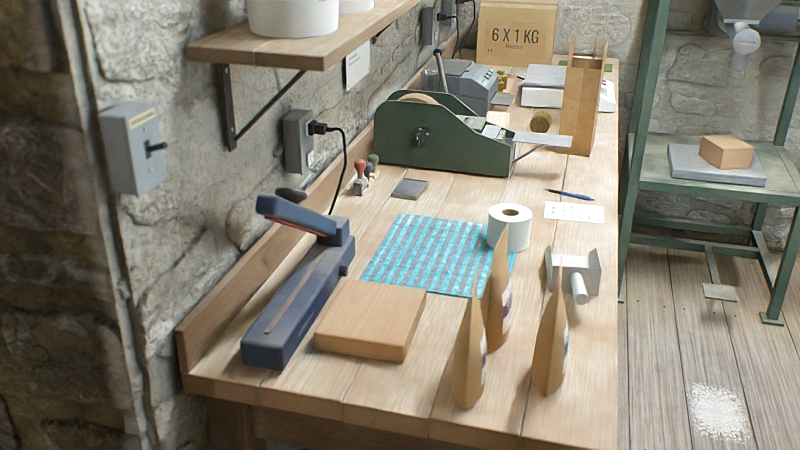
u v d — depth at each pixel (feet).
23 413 4.341
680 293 10.612
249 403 4.228
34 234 3.724
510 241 5.521
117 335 3.818
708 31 10.343
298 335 4.400
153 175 3.496
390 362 4.362
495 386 4.174
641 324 9.899
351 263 5.413
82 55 3.176
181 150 4.023
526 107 8.859
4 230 3.756
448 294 5.027
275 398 4.167
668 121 11.322
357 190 6.450
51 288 3.866
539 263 5.446
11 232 3.751
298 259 5.461
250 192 5.003
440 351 4.465
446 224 5.983
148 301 3.882
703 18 10.578
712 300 10.451
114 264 3.619
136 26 3.513
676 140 10.945
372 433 4.307
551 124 8.297
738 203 11.573
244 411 4.412
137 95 3.615
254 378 4.215
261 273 5.069
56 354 3.987
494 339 4.401
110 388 3.970
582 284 4.806
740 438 7.967
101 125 3.286
